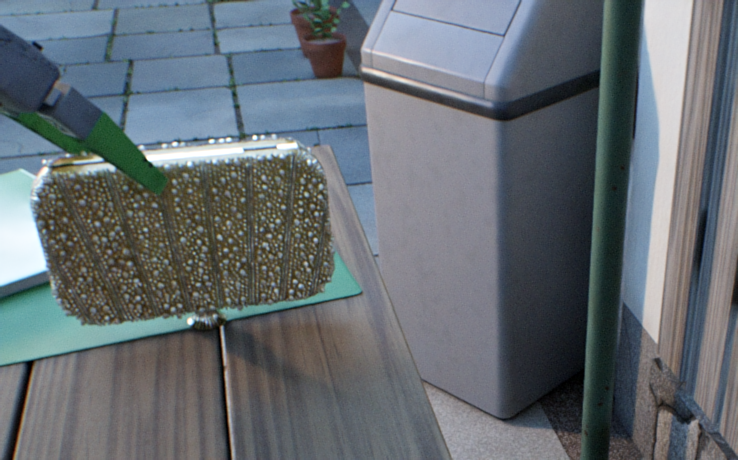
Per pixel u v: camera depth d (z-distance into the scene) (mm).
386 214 1855
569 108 1671
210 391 656
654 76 1519
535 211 1710
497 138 1581
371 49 1685
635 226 1693
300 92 3640
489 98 1552
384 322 732
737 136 1201
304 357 692
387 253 1907
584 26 1617
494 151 1597
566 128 1686
